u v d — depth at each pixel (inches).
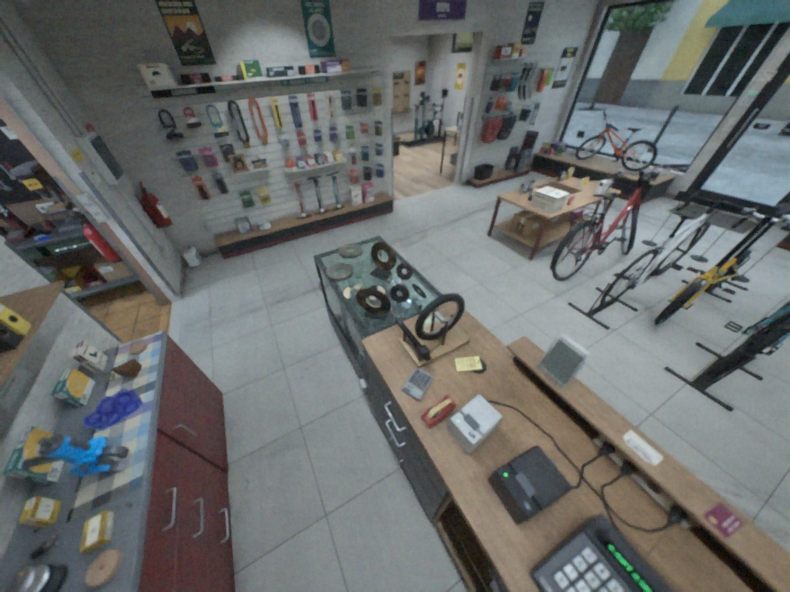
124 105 108.03
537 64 179.27
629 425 37.35
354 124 151.87
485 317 109.13
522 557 32.26
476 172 209.28
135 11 96.11
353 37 129.24
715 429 74.06
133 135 114.19
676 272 124.07
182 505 47.06
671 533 33.18
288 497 67.29
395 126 357.89
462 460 40.19
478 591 50.98
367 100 147.71
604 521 31.55
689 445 71.49
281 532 62.34
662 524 33.83
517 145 219.25
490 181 213.17
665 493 33.55
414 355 53.57
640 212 168.56
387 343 57.20
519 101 194.77
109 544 35.60
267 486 69.26
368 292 57.68
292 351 101.12
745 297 110.30
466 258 140.64
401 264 70.65
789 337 94.96
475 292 120.64
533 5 159.76
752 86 140.17
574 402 40.11
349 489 67.93
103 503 39.01
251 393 89.07
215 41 109.28
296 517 64.26
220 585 48.88
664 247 96.54
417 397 47.08
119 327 115.16
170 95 111.73
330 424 80.24
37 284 55.49
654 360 90.81
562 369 41.32
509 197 137.54
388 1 127.39
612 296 113.61
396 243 155.27
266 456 74.57
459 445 41.74
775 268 122.78
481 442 41.90
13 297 46.29
